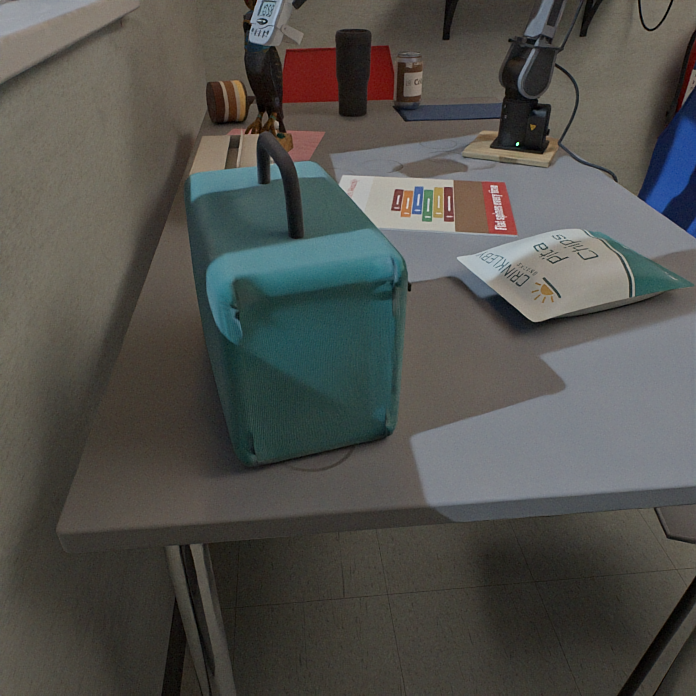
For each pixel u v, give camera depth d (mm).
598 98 2135
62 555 586
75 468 633
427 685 1045
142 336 631
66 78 671
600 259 656
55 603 563
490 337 623
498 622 1139
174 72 1381
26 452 521
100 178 776
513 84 1070
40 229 577
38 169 580
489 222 865
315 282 391
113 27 879
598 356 594
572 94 2119
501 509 451
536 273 652
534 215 891
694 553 1261
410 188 984
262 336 401
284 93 1884
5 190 509
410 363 587
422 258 777
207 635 602
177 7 1477
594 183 1003
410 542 1291
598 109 2157
